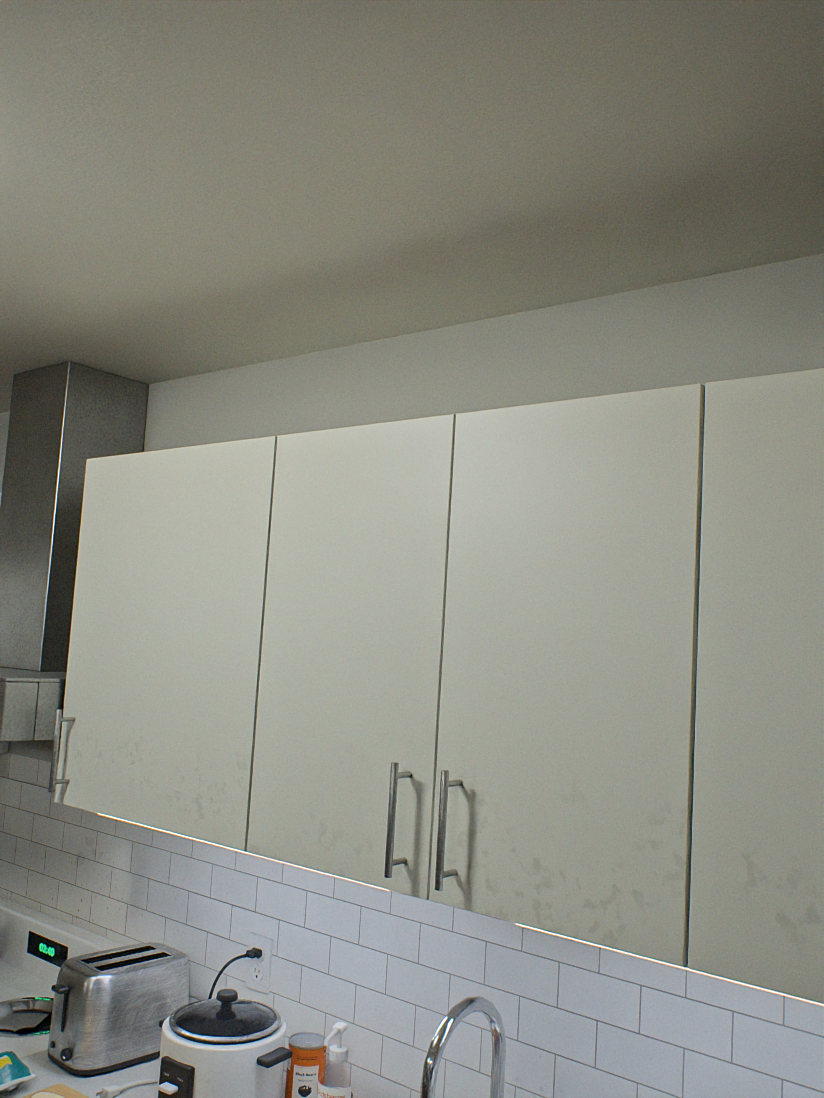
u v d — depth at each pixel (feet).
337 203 4.798
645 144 4.076
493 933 5.784
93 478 6.996
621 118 3.890
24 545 8.026
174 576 6.300
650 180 4.380
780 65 3.486
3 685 6.627
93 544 6.903
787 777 3.810
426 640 4.979
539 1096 5.482
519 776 4.552
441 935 6.009
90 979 6.458
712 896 3.937
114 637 6.625
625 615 4.313
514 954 5.682
